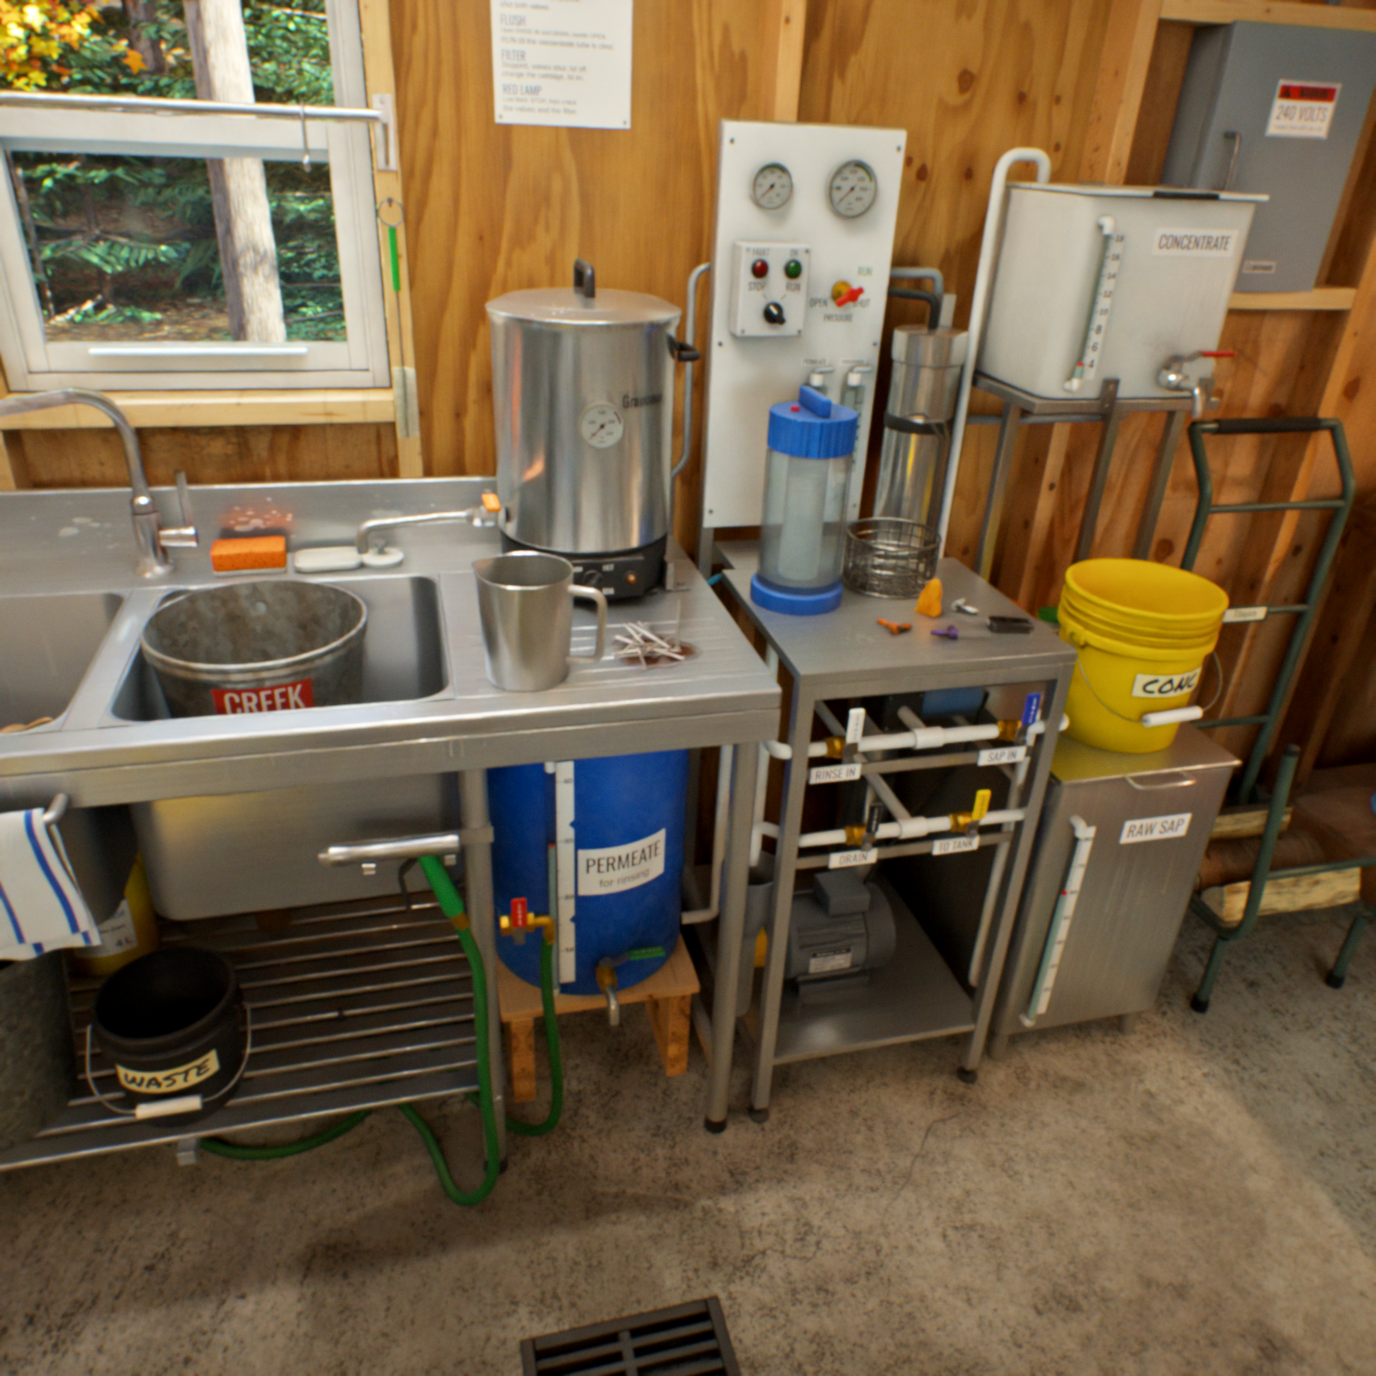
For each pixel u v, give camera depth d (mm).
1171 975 2250
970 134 1845
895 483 1835
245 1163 1753
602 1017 2075
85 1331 1502
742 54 1697
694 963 2222
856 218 1701
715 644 1525
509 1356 1496
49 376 1649
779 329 1698
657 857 1735
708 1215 1704
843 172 1653
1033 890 1811
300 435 1799
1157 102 1901
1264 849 1944
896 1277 1624
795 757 1517
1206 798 1804
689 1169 1778
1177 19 1758
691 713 1390
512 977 1857
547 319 1422
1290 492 2283
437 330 1776
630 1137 1830
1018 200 1709
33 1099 1532
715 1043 1745
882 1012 1921
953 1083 1966
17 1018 1455
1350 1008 2185
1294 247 1974
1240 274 1972
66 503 1652
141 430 1733
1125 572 1874
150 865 1364
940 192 1878
